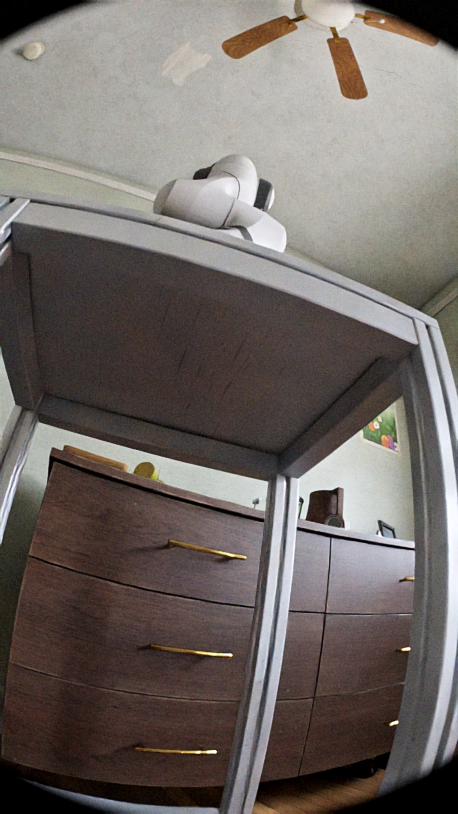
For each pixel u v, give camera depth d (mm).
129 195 1998
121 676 600
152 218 319
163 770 503
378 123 1539
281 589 534
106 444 1312
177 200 606
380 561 984
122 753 500
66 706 518
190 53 1330
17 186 1687
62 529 701
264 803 547
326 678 754
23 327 413
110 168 2007
